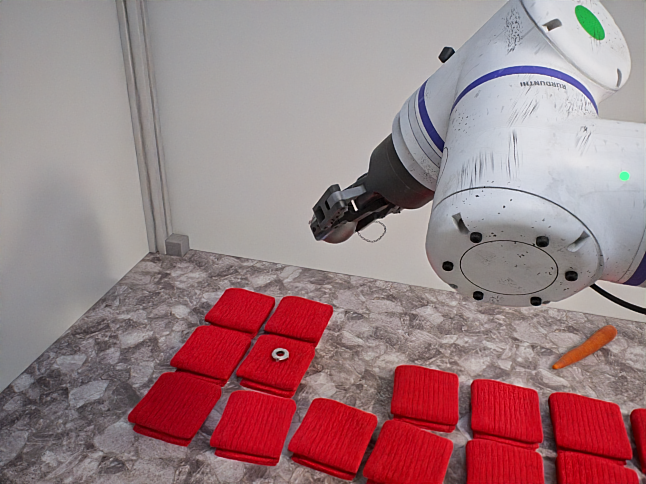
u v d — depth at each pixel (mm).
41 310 928
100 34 972
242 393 828
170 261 1216
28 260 881
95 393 870
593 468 730
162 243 1225
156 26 1042
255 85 1048
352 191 549
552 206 297
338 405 812
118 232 1117
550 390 908
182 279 1156
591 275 321
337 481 746
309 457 752
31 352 920
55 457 765
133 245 1179
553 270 322
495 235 311
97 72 979
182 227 1242
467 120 362
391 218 1106
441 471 727
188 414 799
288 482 742
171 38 1046
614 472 730
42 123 867
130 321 1030
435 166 470
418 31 935
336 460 740
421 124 462
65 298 985
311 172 1103
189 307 1073
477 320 1066
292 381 863
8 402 849
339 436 772
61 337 984
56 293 959
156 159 1139
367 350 980
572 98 352
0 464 752
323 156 1081
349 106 1023
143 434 802
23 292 881
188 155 1153
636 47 868
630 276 332
